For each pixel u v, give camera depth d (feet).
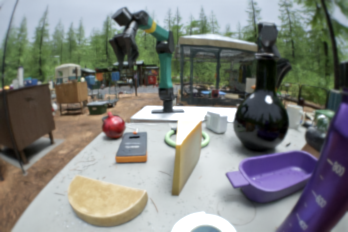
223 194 0.696
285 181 0.689
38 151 5.008
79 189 0.580
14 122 3.306
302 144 1.153
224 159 1.048
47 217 0.419
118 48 1.529
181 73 14.569
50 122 5.634
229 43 13.598
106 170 0.900
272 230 0.404
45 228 0.348
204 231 0.458
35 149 5.124
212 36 16.521
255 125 0.976
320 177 0.216
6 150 4.223
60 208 0.511
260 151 1.106
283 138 0.938
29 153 4.661
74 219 0.475
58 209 0.500
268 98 0.978
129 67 1.586
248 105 1.066
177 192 0.694
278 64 1.272
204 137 1.430
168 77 2.527
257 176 0.784
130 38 1.408
